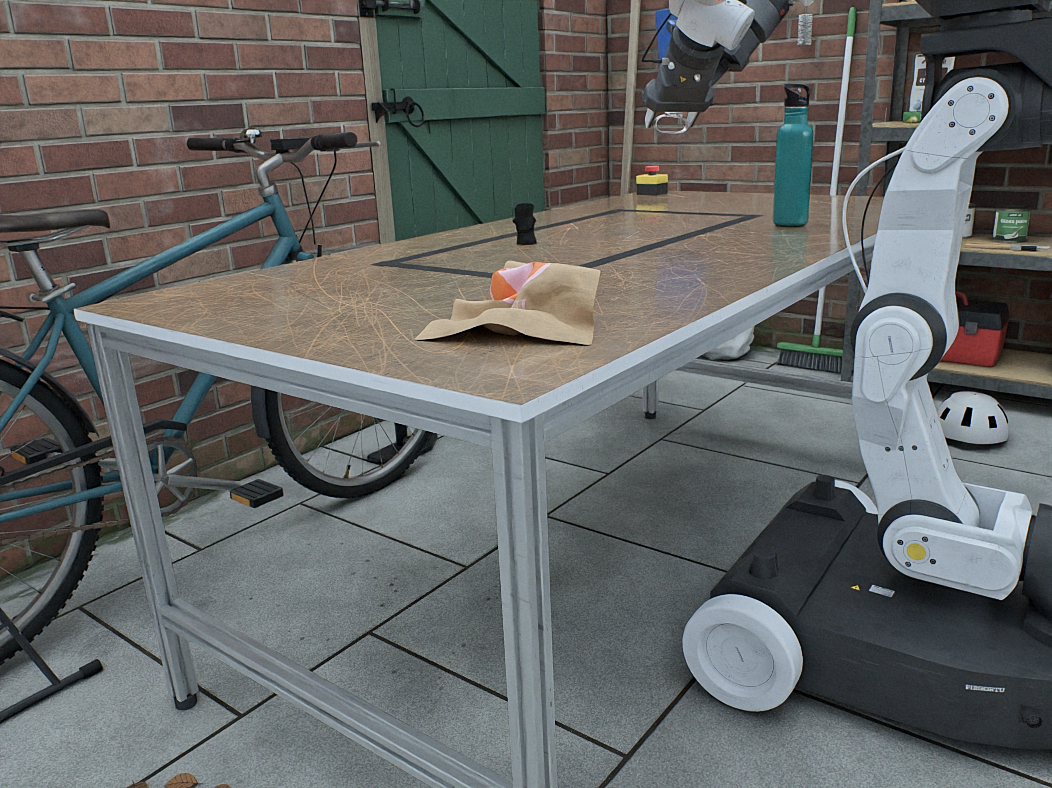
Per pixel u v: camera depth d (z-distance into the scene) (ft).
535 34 10.475
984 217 9.413
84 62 6.237
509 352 3.032
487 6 9.701
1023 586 4.273
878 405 4.370
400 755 3.574
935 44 3.809
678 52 4.361
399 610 5.792
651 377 3.196
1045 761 4.200
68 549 5.451
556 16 10.657
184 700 4.856
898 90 9.556
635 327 3.293
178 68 6.836
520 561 2.733
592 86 11.537
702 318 3.402
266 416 6.530
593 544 6.542
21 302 6.173
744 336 10.836
